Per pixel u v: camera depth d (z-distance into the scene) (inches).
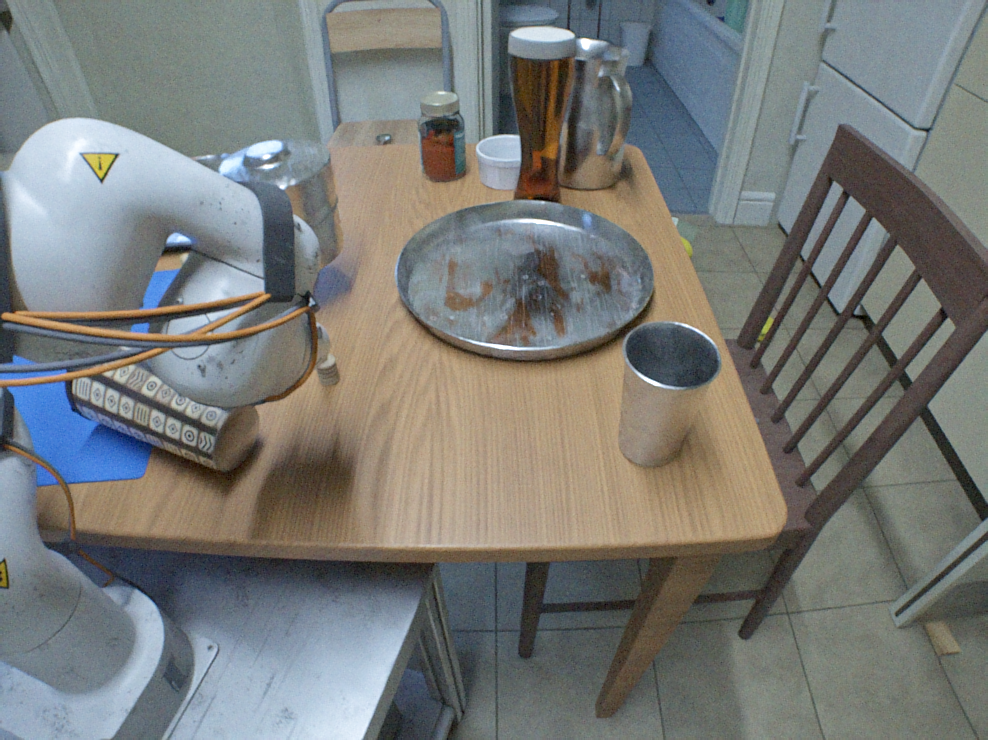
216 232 11.32
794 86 73.66
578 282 27.35
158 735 17.66
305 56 74.57
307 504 18.78
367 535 18.01
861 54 60.83
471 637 43.92
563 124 31.62
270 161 21.79
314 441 20.69
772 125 77.69
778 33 68.89
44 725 15.73
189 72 75.14
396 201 32.99
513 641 43.70
